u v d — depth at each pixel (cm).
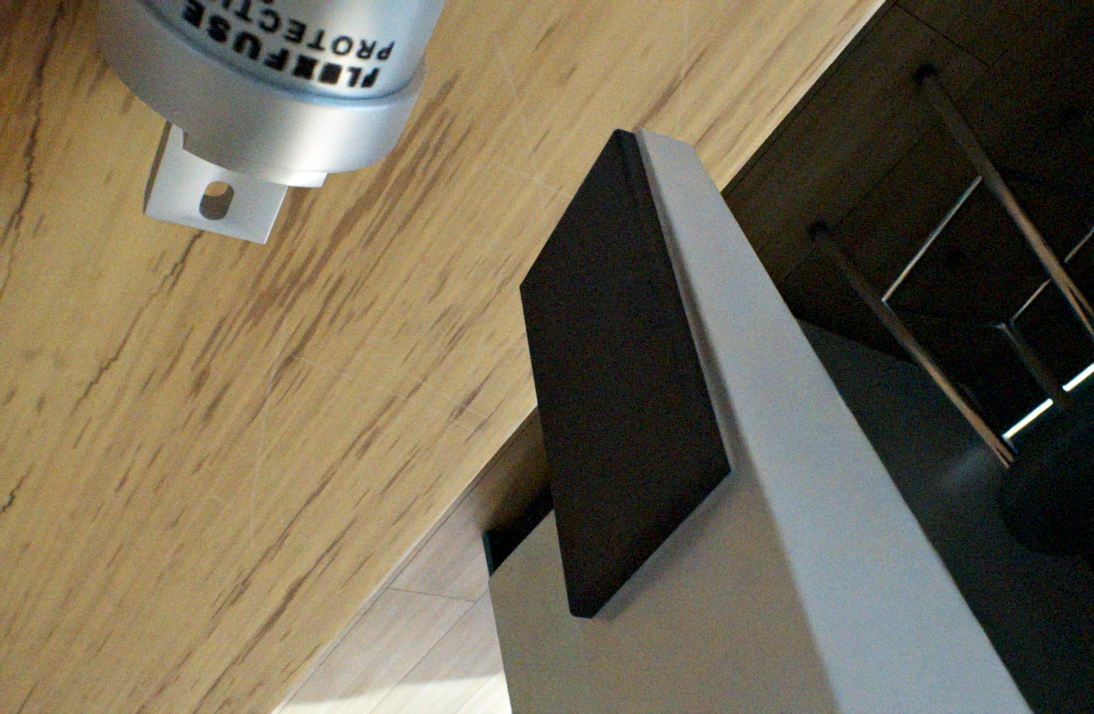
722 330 7.0
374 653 200.7
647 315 7.3
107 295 13.9
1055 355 168.7
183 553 18.1
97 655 19.7
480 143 13.5
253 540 18.3
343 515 18.3
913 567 6.3
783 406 6.8
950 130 125.5
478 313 15.6
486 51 12.6
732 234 8.0
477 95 12.9
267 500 17.6
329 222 13.8
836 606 5.8
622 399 7.4
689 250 7.5
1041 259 113.7
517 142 13.6
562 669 150.2
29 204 12.7
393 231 14.2
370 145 10.0
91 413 15.3
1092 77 137.0
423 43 9.9
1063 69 135.0
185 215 11.3
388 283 14.8
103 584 18.2
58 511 16.7
